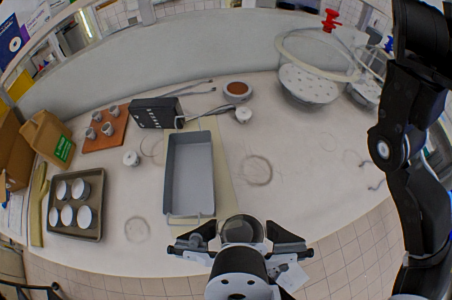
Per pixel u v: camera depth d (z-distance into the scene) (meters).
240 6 4.456
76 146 0.470
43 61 1.335
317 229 0.345
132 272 0.286
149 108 0.409
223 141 0.474
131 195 0.390
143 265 0.299
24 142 0.367
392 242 0.933
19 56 0.132
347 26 0.492
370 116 0.542
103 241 0.317
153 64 0.512
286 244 0.171
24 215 0.285
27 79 0.538
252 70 0.645
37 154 0.451
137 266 0.296
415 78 0.062
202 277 0.960
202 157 0.444
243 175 0.422
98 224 0.315
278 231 0.207
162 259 0.312
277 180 0.414
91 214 0.321
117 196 0.386
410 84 0.070
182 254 0.171
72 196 0.370
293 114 0.528
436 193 0.073
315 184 0.405
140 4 0.326
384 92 0.106
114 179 0.411
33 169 0.408
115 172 0.422
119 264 0.291
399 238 0.932
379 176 0.405
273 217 0.367
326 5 1.927
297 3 0.707
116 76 0.495
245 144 0.469
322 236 0.334
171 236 0.343
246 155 0.451
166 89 0.599
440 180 0.671
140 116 0.440
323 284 0.873
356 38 0.521
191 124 0.504
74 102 0.496
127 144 0.472
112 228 0.339
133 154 0.410
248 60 0.598
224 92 0.543
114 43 0.386
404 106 0.085
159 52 0.479
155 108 0.408
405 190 0.107
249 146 0.466
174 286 0.908
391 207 1.126
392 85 0.092
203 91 0.585
